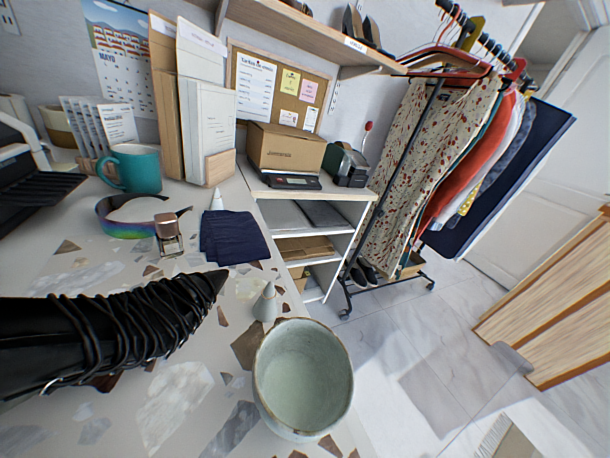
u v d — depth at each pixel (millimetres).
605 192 1402
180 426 167
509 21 1065
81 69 573
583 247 939
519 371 1180
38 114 588
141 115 684
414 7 838
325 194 726
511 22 1074
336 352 198
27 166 307
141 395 177
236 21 632
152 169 424
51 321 159
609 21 1377
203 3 550
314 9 711
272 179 651
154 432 161
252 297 290
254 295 293
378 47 753
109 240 314
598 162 1421
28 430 145
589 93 1437
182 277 247
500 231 1933
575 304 973
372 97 1000
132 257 298
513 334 1181
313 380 207
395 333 1206
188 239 358
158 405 174
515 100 699
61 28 518
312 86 847
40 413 154
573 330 984
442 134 804
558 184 1600
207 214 424
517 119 747
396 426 824
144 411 169
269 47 723
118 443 151
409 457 752
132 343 164
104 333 188
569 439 925
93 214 357
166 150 489
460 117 744
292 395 194
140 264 291
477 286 1837
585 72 1445
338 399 175
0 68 513
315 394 197
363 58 654
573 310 980
